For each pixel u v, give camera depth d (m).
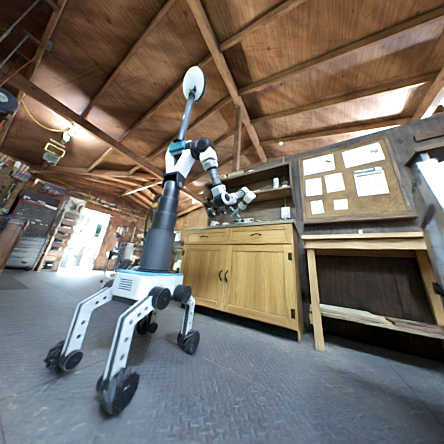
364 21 1.678
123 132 3.238
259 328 1.210
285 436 0.435
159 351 0.796
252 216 1.943
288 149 3.809
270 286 1.173
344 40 1.850
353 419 0.507
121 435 0.400
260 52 2.188
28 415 0.428
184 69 2.455
